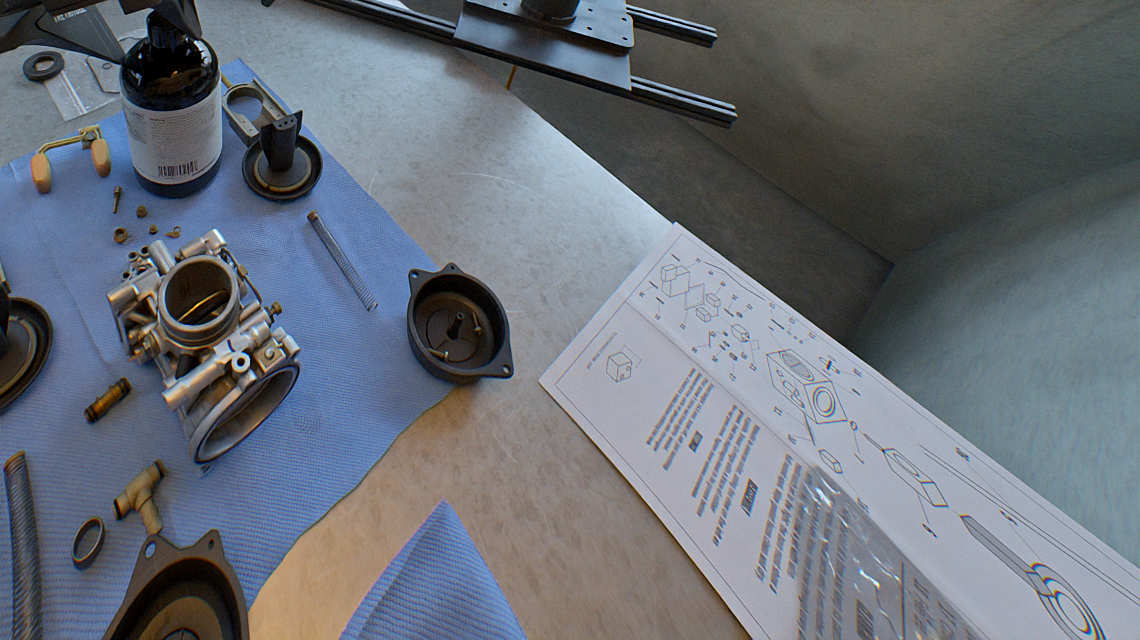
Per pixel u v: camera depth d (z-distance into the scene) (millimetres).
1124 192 1239
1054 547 427
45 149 509
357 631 328
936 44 1423
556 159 594
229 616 323
